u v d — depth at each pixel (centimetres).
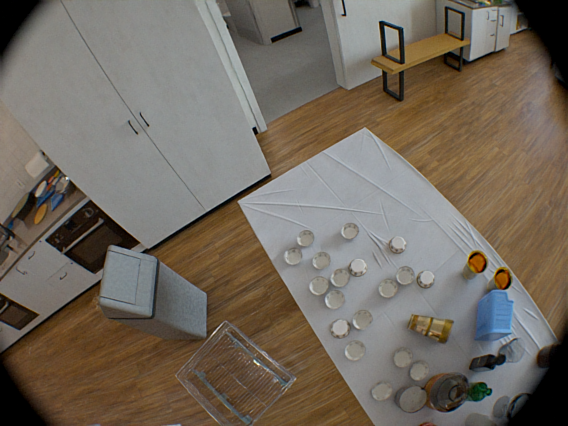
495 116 215.0
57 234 166.3
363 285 98.9
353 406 130.8
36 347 205.5
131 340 189.9
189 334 163.4
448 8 212.7
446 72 269.9
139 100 140.8
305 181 132.7
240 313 183.8
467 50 250.4
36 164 167.6
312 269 108.1
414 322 80.7
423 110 243.0
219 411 146.5
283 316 175.4
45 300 198.3
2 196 169.0
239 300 189.4
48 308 206.6
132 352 183.6
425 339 80.7
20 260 157.5
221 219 233.0
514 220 158.1
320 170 134.0
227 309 187.7
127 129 148.8
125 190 176.1
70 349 196.0
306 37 397.3
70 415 153.5
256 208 131.4
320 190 127.6
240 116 182.4
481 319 72.1
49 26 80.7
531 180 167.8
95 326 204.9
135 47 118.0
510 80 238.4
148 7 105.5
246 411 143.6
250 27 405.2
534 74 234.6
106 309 120.2
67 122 123.4
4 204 174.6
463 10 211.3
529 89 222.2
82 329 206.1
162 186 190.1
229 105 172.7
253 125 272.5
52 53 92.2
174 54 132.4
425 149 217.0
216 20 181.4
